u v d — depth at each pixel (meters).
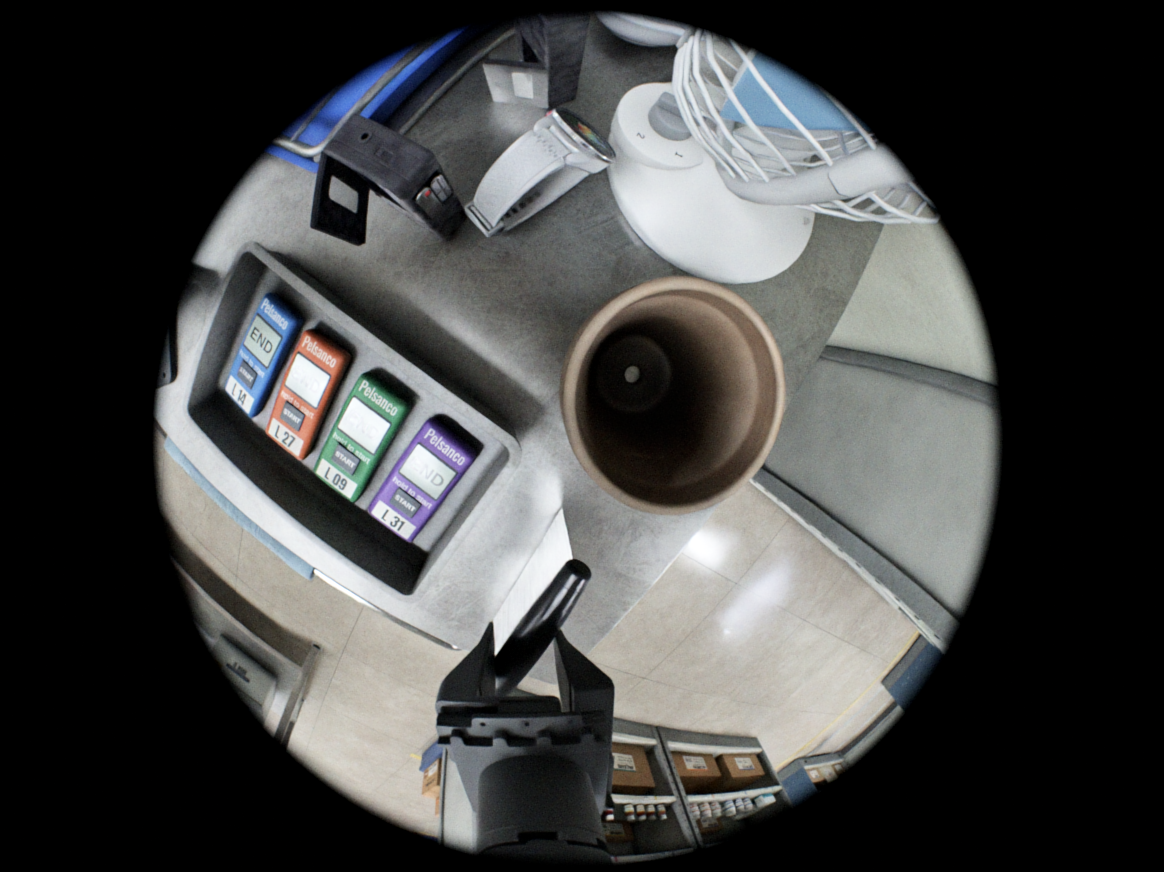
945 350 0.405
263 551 1.171
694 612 1.473
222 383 0.225
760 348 0.184
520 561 0.302
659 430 0.255
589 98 0.210
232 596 1.207
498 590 0.308
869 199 0.250
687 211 0.221
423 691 1.445
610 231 0.243
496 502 0.286
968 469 0.350
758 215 0.219
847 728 2.382
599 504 0.297
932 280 0.323
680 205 0.219
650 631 1.470
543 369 0.264
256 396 0.221
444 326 0.247
